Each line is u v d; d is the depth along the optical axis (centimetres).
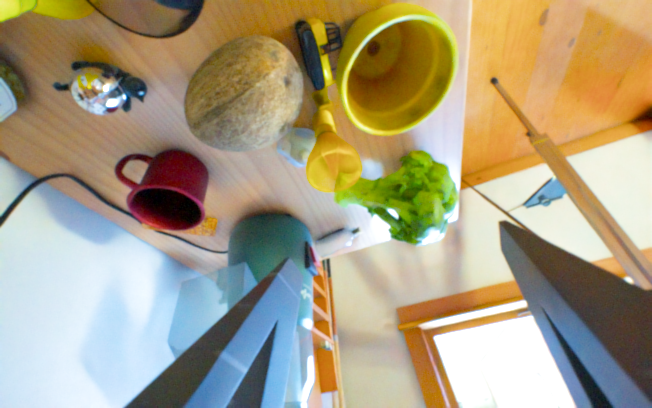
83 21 24.6
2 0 16.4
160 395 5.5
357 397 128.3
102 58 26.9
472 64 123.0
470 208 165.1
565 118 153.0
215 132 24.5
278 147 33.2
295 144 34.1
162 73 28.6
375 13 20.6
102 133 33.0
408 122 26.3
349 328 148.6
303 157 34.6
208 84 22.3
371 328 144.5
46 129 31.8
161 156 34.5
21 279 32.3
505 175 168.4
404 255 162.4
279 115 23.7
